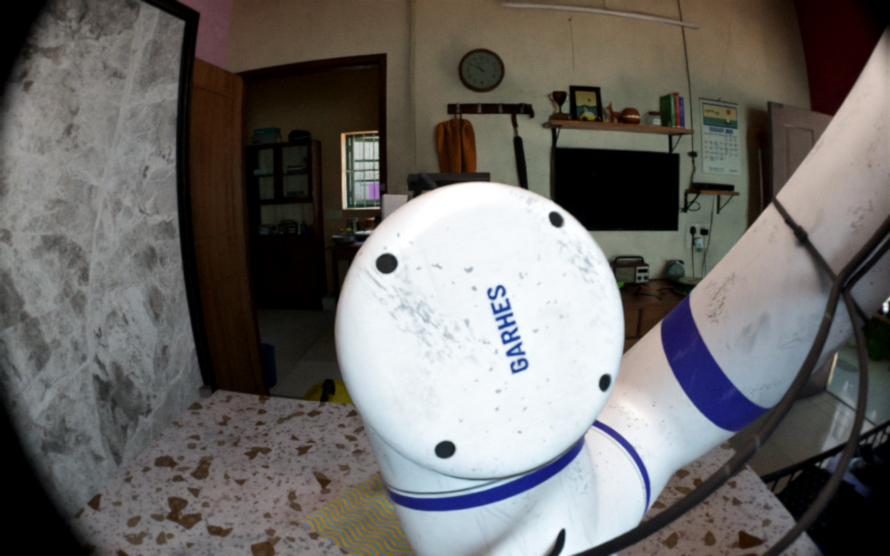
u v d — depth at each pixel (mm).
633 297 1987
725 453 711
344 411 995
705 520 536
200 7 1775
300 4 2110
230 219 2148
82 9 477
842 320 150
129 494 541
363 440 872
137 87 720
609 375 136
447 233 130
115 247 693
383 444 166
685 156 2219
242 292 2271
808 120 1793
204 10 1821
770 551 64
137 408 711
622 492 186
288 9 2115
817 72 1974
